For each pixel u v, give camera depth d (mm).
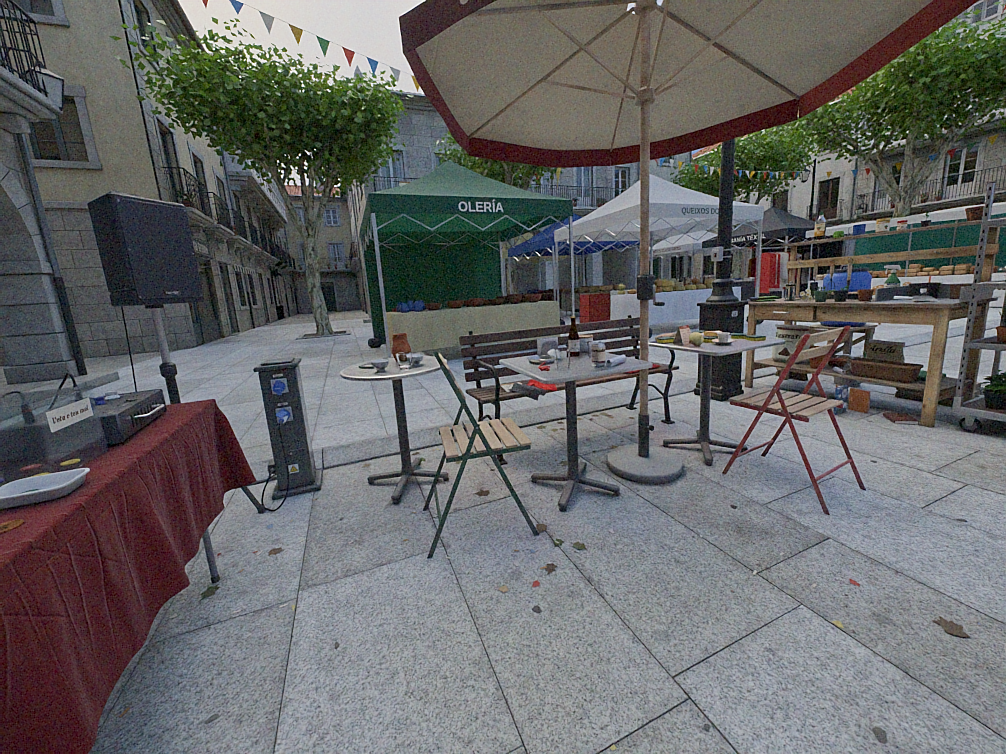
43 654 654
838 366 3437
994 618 1223
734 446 2460
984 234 2365
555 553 1644
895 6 1637
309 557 1716
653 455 2336
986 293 2637
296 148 9997
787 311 3419
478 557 1649
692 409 3331
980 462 2167
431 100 1906
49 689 652
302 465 2294
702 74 2328
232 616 1416
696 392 3717
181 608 1469
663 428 2947
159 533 1023
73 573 752
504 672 1147
